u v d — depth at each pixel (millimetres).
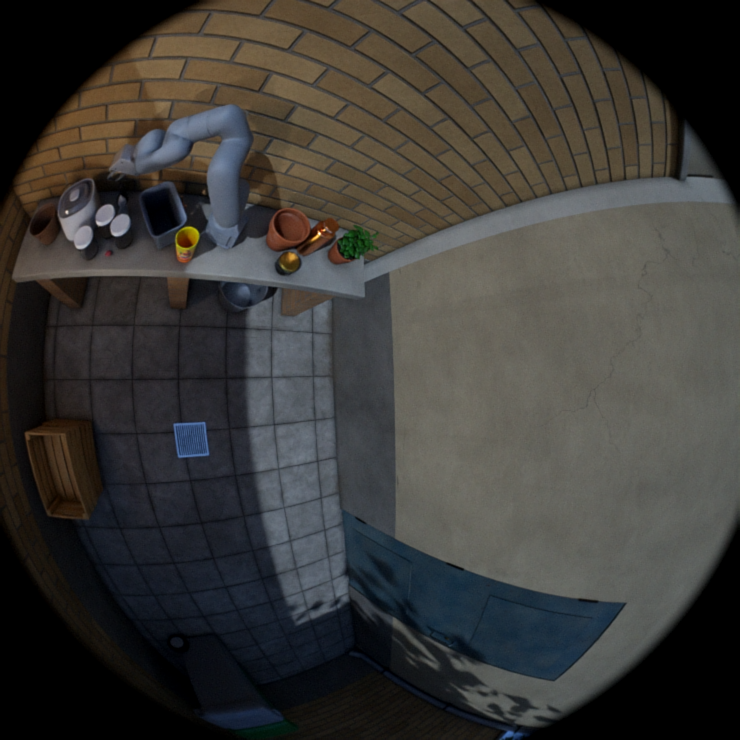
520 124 405
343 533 1839
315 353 1789
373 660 1488
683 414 348
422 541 1223
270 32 136
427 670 990
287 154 600
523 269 856
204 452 1252
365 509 1606
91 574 424
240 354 1447
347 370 1739
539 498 781
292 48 204
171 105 244
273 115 421
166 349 1143
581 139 353
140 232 553
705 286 235
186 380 1219
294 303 1461
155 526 948
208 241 737
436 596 1102
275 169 664
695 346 310
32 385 420
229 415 1380
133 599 616
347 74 314
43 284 353
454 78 301
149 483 992
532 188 699
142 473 971
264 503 1461
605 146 322
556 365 776
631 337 537
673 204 259
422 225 1113
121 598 545
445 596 1055
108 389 883
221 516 1256
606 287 598
